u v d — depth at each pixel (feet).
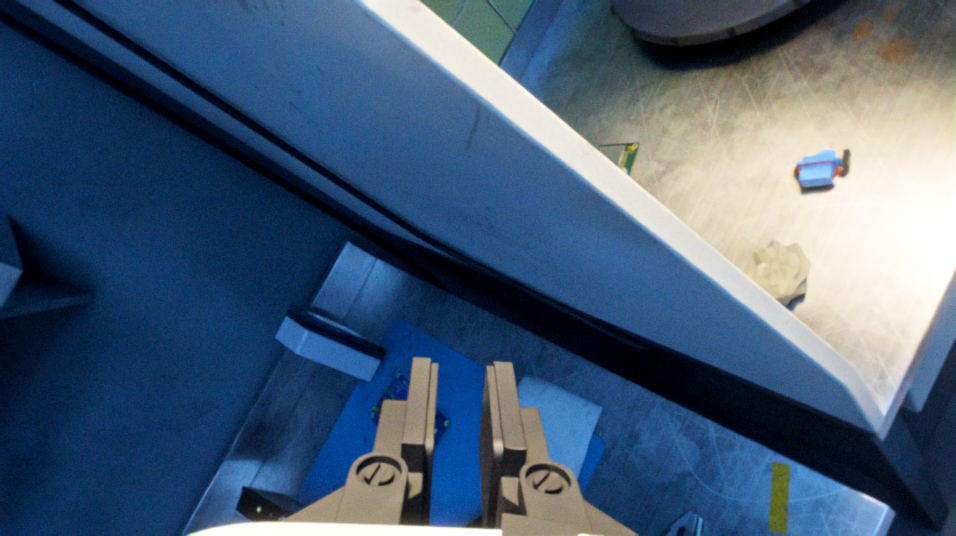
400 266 3.092
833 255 1.537
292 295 2.750
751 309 0.917
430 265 3.216
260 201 2.530
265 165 2.499
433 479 2.143
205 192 2.379
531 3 2.612
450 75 0.638
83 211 2.135
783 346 1.009
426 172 1.149
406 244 3.076
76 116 2.042
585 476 1.784
